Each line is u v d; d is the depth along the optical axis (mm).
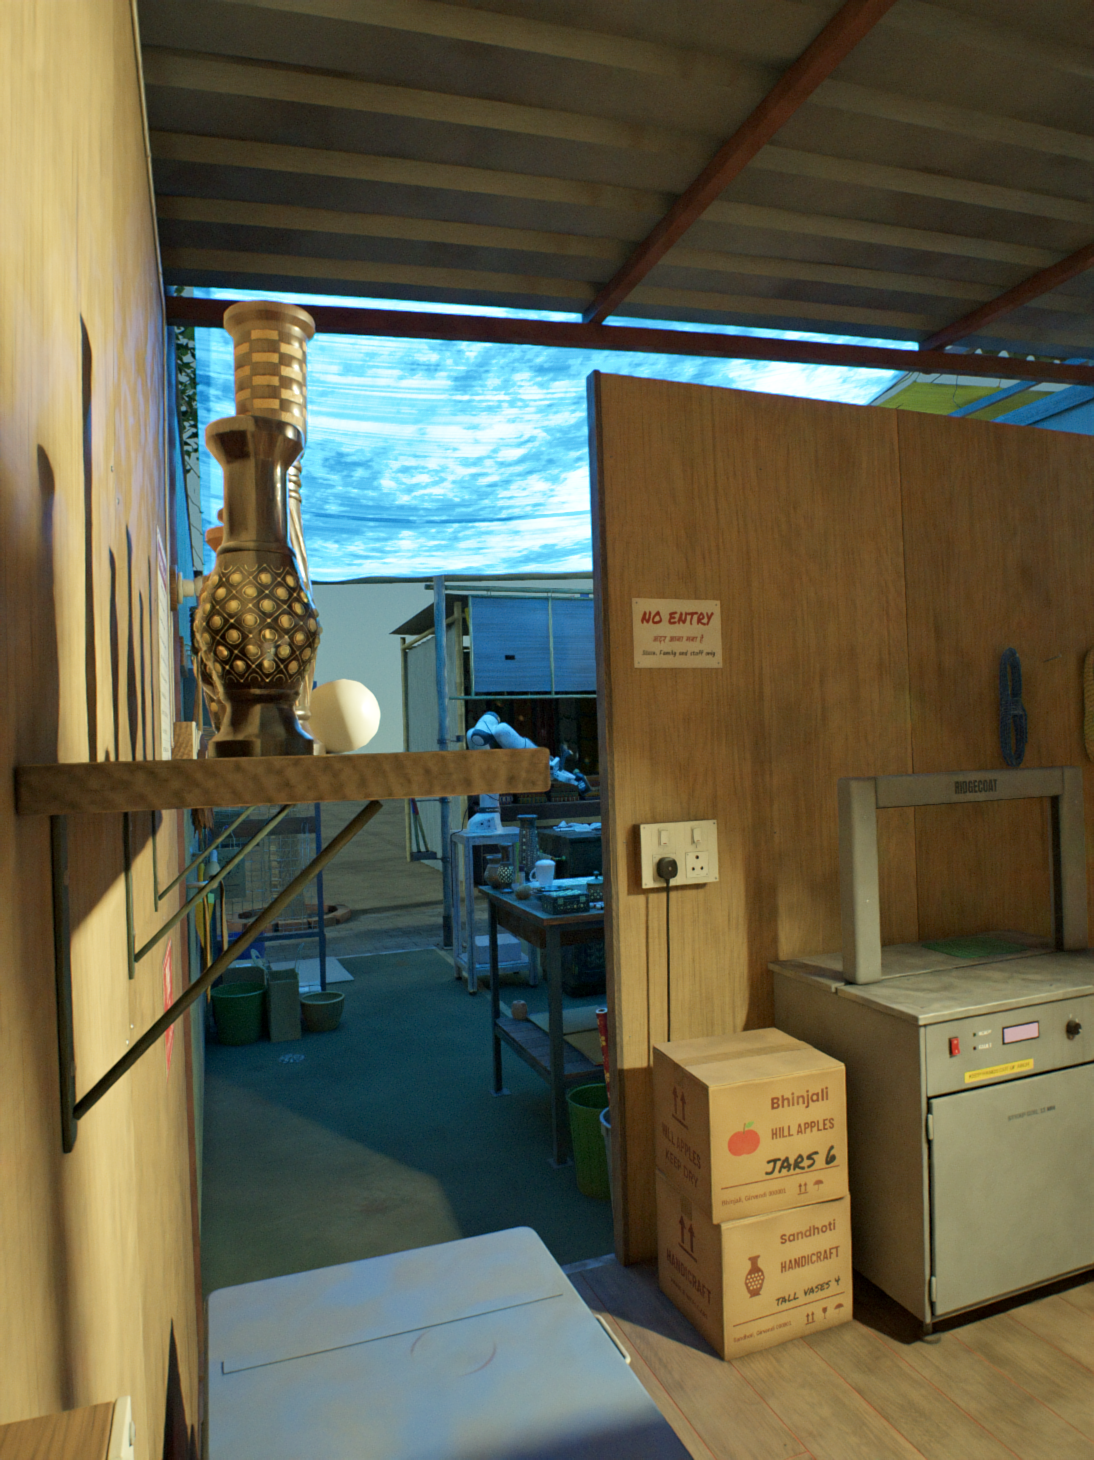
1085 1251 2038
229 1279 2273
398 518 4310
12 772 374
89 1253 526
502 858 3356
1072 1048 2051
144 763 393
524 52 1392
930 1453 1622
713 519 2433
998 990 2056
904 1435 1671
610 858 2299
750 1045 2170
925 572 2672
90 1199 540
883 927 2587
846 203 1903
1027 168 1815
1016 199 1966
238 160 1600
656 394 2386
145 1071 962
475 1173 2830
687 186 1797
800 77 1446
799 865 2496
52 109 490
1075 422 3498
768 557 2488
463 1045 4086
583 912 2910
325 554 4871
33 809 377
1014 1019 1993
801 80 1449
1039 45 1484
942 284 2371
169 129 1537
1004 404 4536
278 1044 4172
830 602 2554
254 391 631
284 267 1992
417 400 3192
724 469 2449
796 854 2494
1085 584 2894
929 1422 1700
